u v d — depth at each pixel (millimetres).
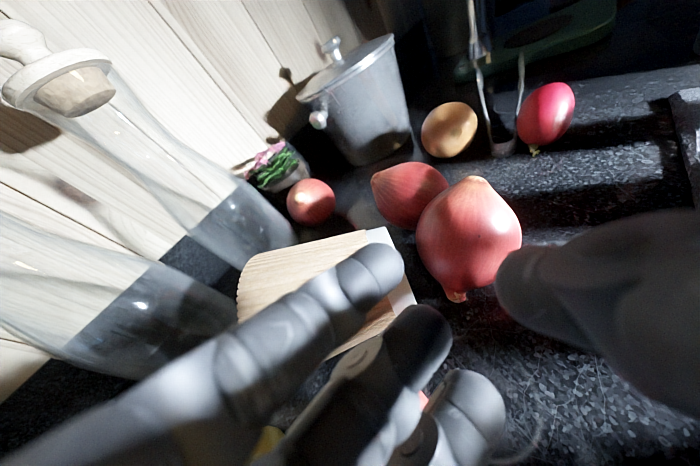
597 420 108
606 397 111
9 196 232
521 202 206
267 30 399
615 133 208
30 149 238
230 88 367
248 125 394
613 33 317
